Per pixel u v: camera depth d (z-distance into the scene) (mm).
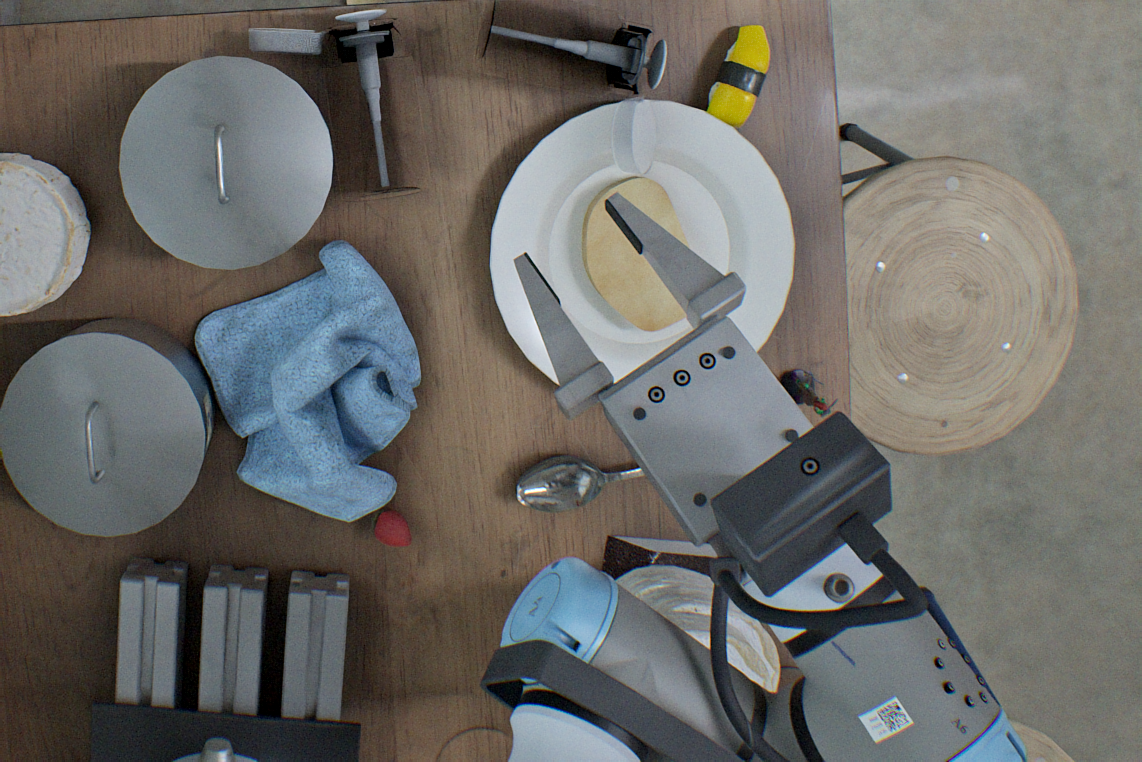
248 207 694
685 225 762
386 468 761
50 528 759
